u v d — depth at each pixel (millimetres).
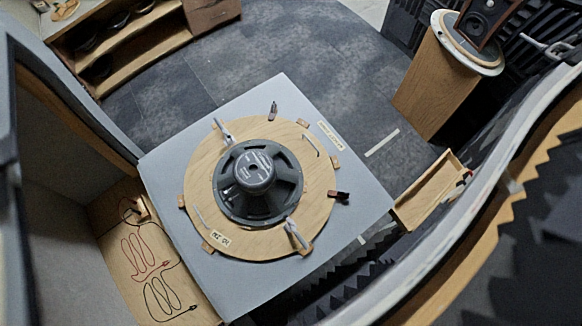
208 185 775
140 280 780
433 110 1460
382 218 1492
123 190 914
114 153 709
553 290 142
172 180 799
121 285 766
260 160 678
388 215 1497
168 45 1969
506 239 231
